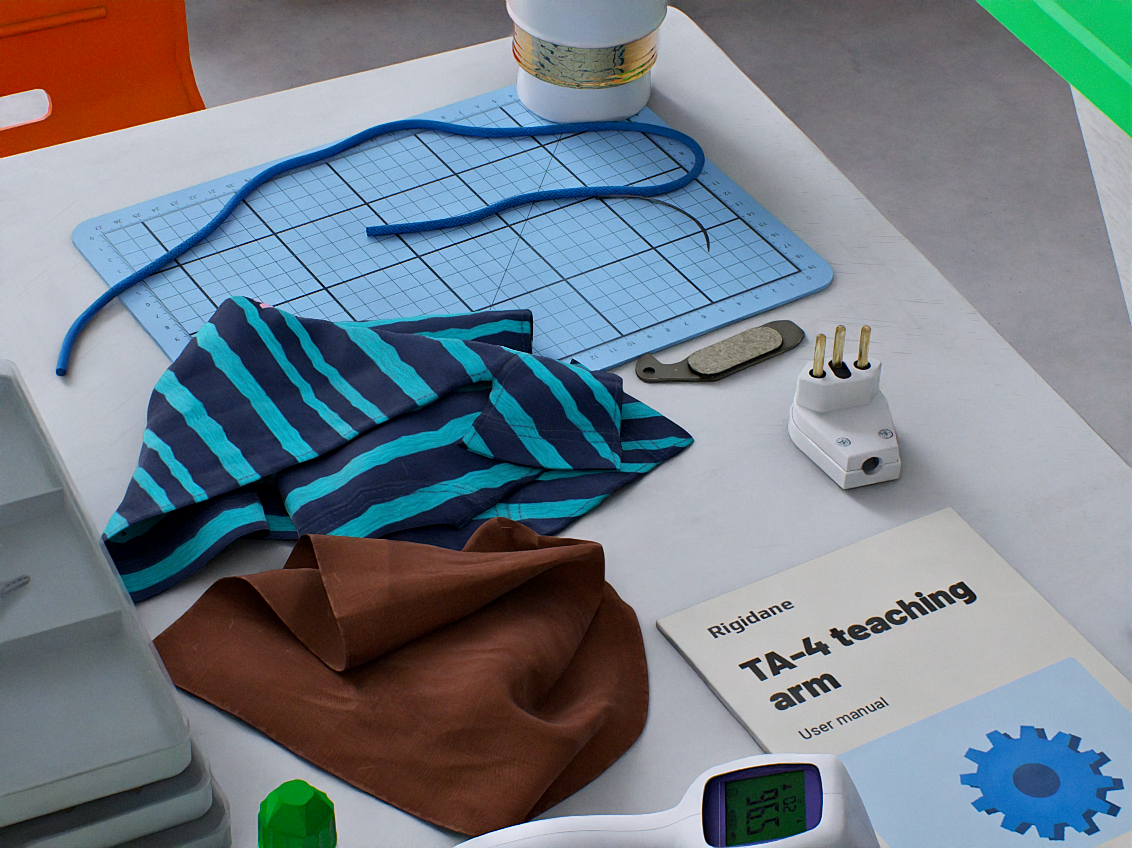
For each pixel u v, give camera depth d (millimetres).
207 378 1266
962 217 2699
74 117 1922
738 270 1371
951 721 1141
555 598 1176
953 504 1248
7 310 1334
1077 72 1561
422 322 1315
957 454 1274
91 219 1387
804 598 1193
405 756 1114
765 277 1367
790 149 1455
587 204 1409
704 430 1282
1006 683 1158
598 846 1014
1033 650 1173
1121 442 2451
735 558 1217
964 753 1128
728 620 1182
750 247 1385
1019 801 1109
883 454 1248
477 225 1393
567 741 1103
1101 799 1111
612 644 1172
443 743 1113
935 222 2692
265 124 1458
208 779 1053
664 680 1160
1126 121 1532
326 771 1116
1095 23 1557
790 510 1242
